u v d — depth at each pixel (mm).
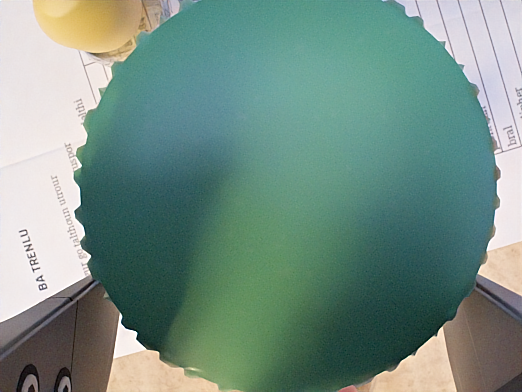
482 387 119
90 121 106
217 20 106
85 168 107
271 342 112
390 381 268
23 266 274
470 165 112
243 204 109
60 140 266
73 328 117
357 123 109
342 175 110
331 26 107
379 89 109
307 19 107
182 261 109
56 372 109
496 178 113
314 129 109
